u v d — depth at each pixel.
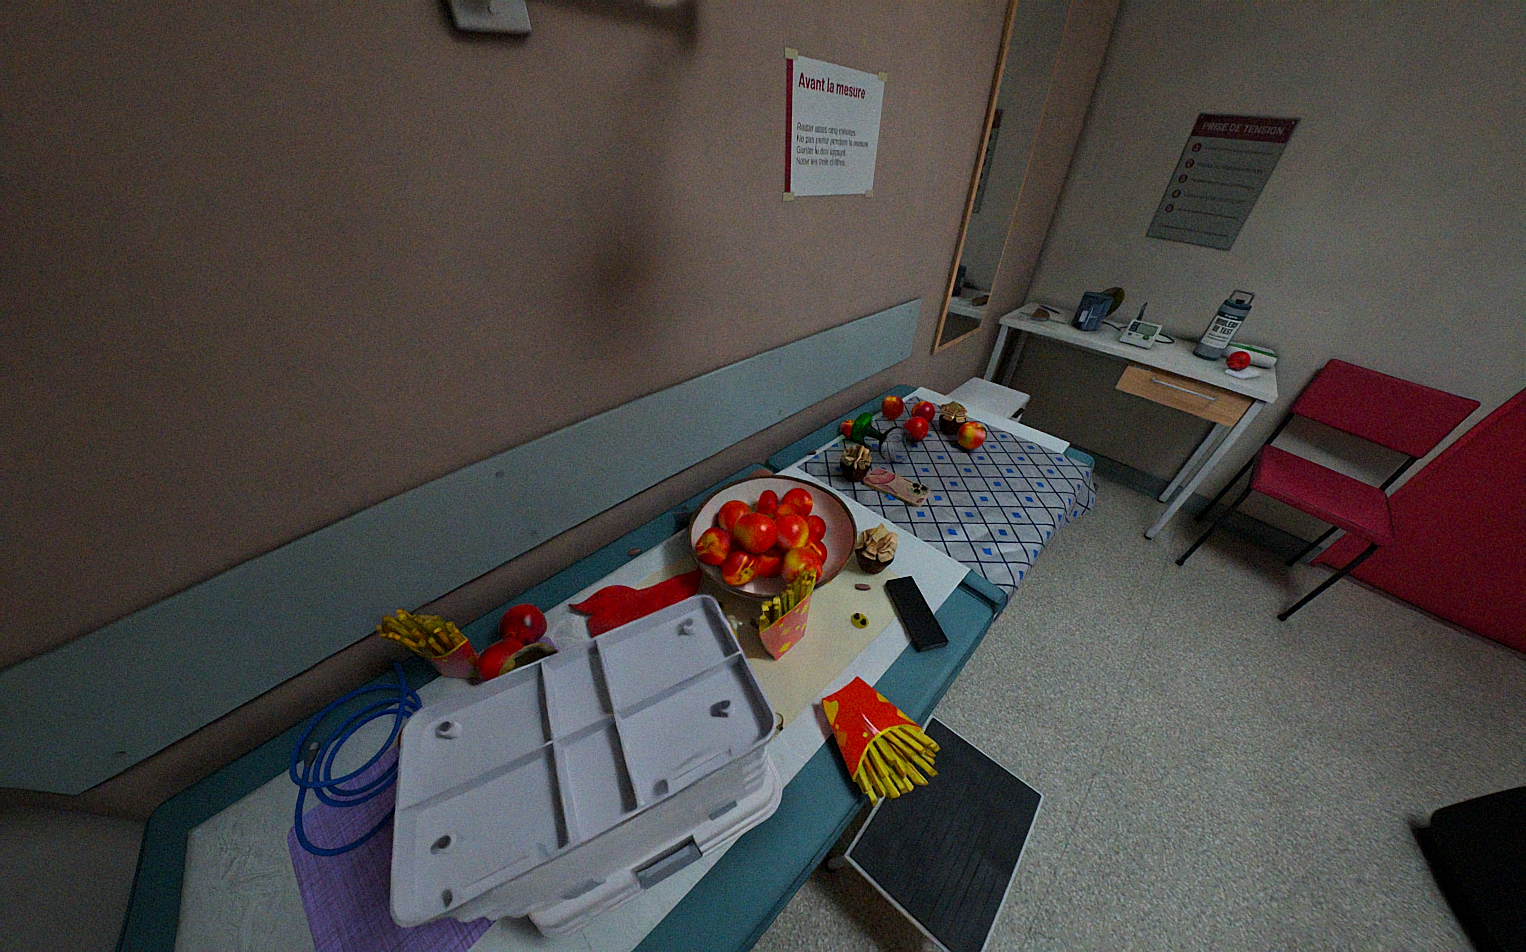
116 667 0.389
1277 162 1.194
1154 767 1.079
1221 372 1.365
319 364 0.425
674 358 0.765
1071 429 2.157
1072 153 1.581
